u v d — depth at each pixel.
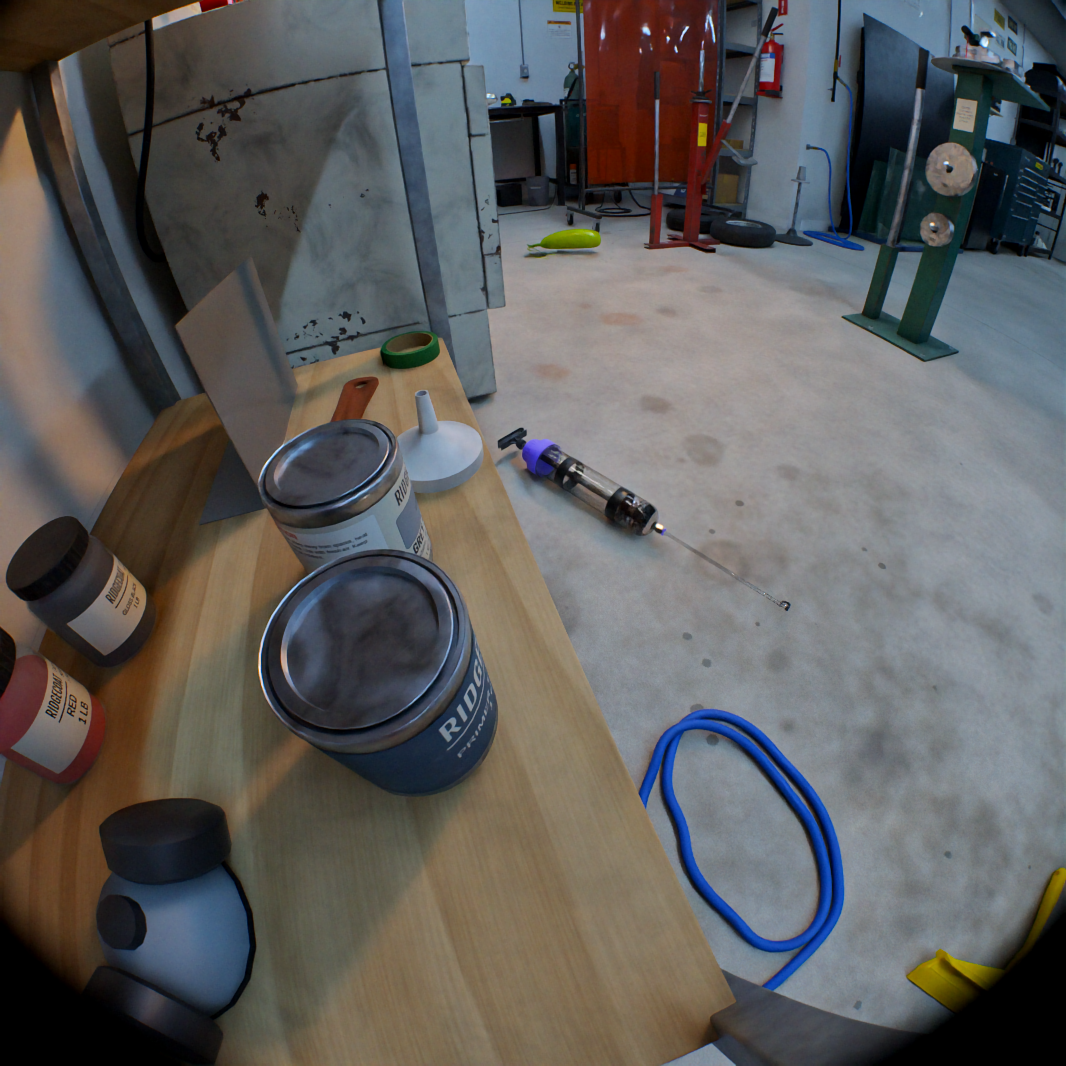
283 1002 0.126
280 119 0.602
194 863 0.153
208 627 0.331
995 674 0.435
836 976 0.225
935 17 1.840
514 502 0.812
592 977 0.148
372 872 0.196
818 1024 0.072
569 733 0.262
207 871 0.158
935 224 1.010
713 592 0.629
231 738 0.256
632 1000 0.135
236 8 0.457
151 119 0.473
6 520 0.311
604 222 2.968
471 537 0.403
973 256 2.686
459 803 0.230
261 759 0.247
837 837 0.345
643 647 0.571
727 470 0.839
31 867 0.140
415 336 0.739
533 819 0.221
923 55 0.817
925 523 0.677
